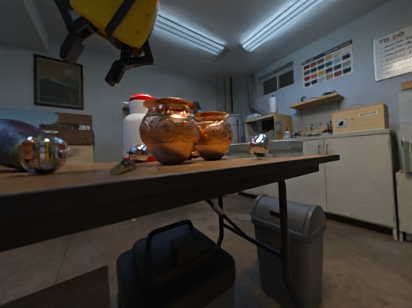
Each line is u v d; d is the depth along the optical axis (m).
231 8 1.697
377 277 0.918
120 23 0.247
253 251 1.203
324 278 0.927
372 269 0.979
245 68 2.934
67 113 2.035
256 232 0.864
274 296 0.803
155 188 0.162
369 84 1.817
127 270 0.516
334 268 1.000
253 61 2.716
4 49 1.755
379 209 1.336
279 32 2.071
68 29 0.238
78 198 0.126
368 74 1.822
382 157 1.316
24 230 0.134
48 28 1.858
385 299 0.785
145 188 0.156
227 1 1.616
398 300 0.777
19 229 0.133
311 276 0.699
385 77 1.705
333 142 1.589
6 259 1.230
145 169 0.244
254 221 0.857
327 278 0.926
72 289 0.365
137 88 2.557
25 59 1.845
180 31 1.902
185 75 3.087
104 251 1.281
